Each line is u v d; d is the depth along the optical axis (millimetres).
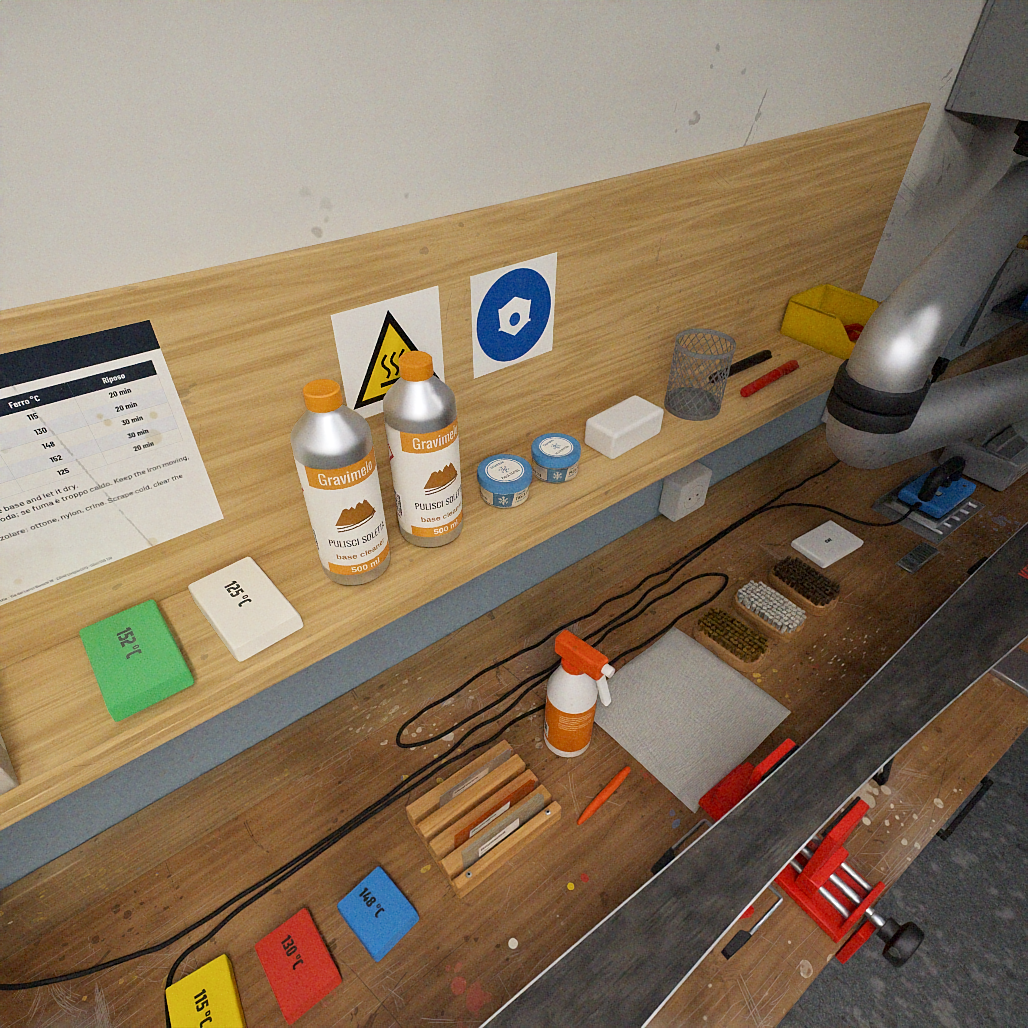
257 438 657
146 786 838
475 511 795
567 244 767
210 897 868
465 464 857
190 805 873
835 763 837
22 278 494
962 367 1862
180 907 859
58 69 449
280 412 657
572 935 836
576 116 705
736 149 867
